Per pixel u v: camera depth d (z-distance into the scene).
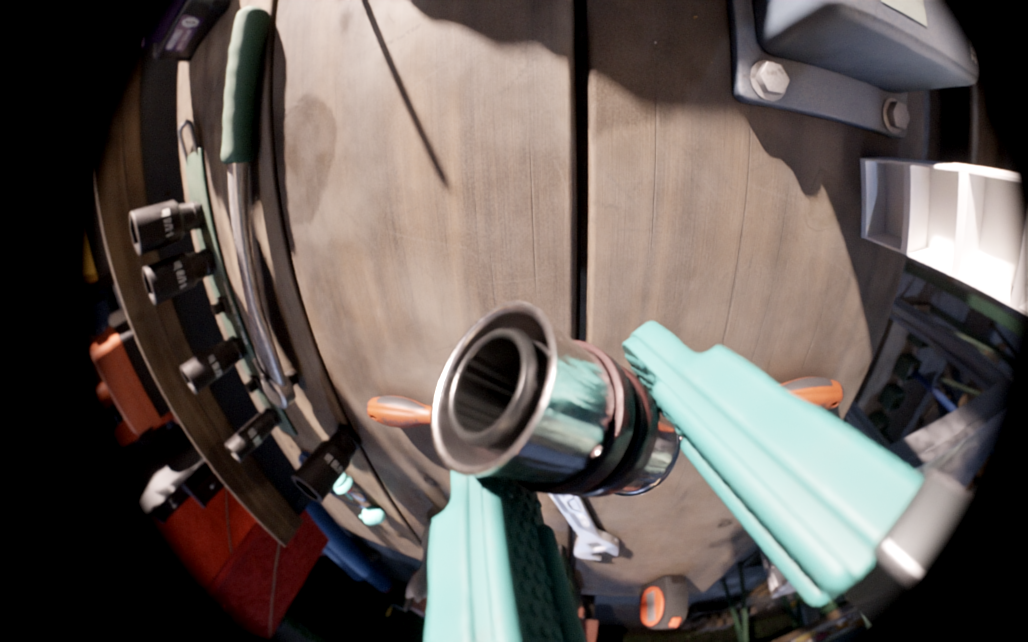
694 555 0.283
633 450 0.064
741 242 0.157
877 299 0.151
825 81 0.109
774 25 0.091
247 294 0.196
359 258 0.196
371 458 0.288
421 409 0.217
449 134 0.160
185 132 0.185
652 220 0.161
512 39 0.138
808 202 0.142
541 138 0.155
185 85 0.165
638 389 0.073
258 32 0.132
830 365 0.173
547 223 0.170
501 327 0.073
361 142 0.168
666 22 0.124
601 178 0.158
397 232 0.185
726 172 0.146
